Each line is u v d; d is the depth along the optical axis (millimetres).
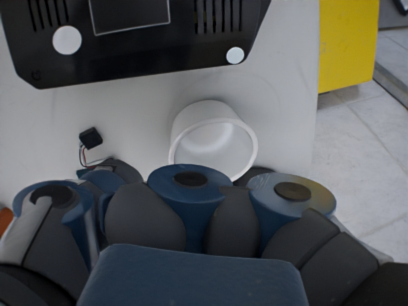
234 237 64
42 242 58
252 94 189
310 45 174
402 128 533
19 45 105
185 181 71
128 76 129
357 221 406
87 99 166
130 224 61
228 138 202
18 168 183
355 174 474
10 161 178
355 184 458
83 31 110
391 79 609
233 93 186
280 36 167
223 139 203
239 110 195
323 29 481
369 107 600
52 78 120
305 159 241
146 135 192
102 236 86
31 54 109
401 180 441
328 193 71
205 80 176
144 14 113
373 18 480
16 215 67
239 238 64
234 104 191
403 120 550
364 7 462
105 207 70
